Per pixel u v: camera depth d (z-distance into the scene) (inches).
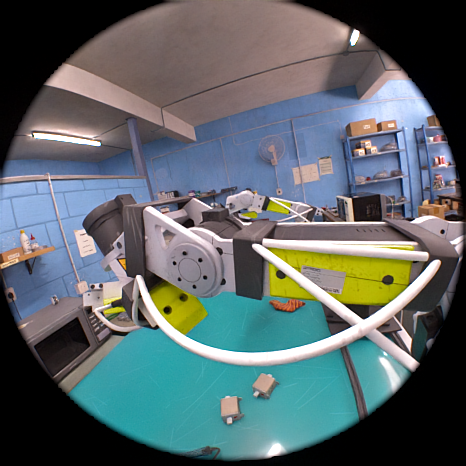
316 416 16.11
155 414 19.18
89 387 23.39
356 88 117.97
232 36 63.93
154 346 31.15
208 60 75.93
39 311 39.61
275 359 3.01
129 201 8.38
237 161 149.17
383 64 76.01
